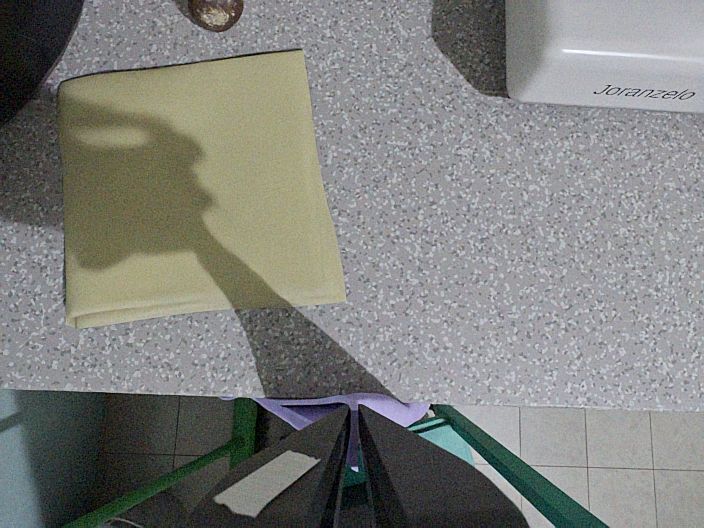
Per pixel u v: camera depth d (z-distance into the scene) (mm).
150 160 254
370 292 258
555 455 1125
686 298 266
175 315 251
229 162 261
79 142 252
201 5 254
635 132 282
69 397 946
